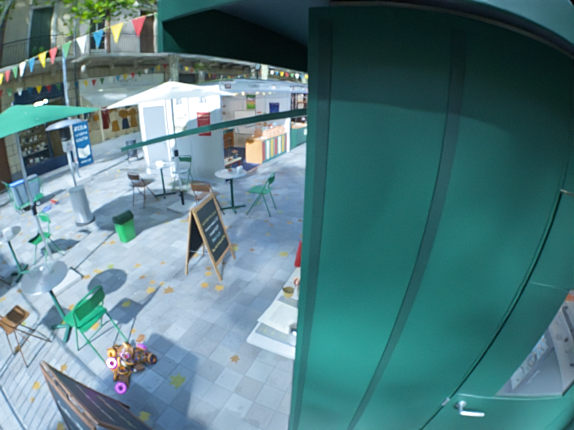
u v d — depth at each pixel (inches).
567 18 6.25
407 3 20.84
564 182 18.85
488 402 33.86
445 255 28.83
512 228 23.89
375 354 39.69
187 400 75.86
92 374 78.39
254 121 36.99
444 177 25.41
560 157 18.25
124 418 51.61
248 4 25.59
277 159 357.55
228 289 128.31
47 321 96.92
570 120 16.00
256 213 205.56
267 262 149.22
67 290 118.67
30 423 50.12
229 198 232.85
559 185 19.33
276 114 35.25
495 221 24.63
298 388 52.34
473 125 22.13
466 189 24.98
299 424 61.27
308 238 35.96
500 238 24.97
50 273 85.93
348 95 26.46
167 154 283.54
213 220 134.21
